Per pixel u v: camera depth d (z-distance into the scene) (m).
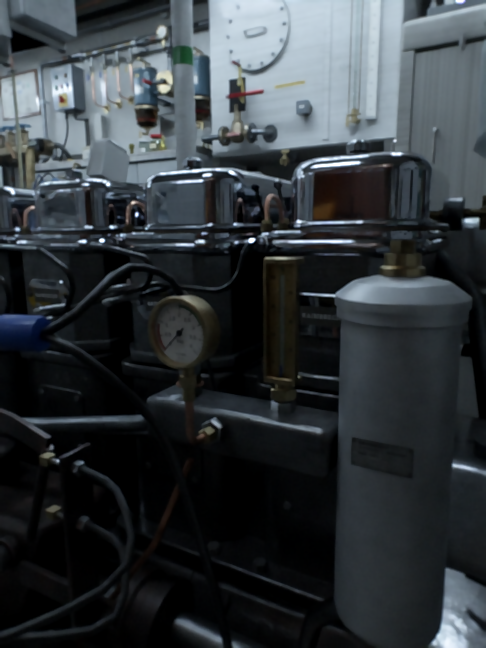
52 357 0.851
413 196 0.554
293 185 0.625
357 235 0.563
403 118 1.436
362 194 0.568
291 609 0.666
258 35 2.245
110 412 0.861
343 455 0.429
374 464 0.399
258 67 2.269
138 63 3.153
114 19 3.106
